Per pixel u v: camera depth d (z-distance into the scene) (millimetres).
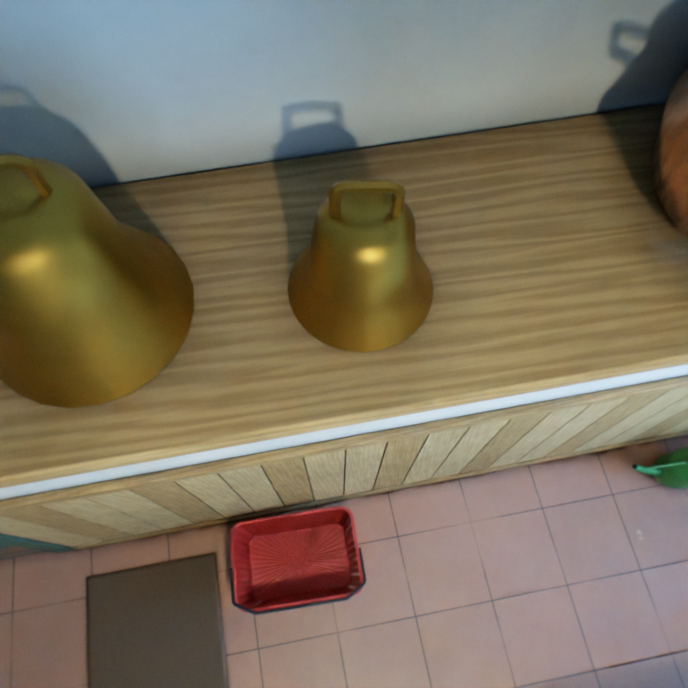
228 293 495
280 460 1553
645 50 516
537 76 521
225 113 494
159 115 483
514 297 493
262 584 2324
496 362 470
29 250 349
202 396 459
